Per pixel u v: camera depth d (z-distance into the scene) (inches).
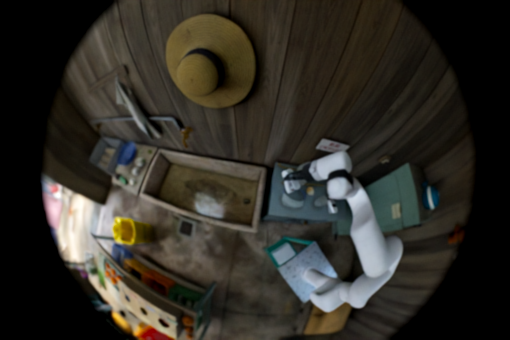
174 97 22.28
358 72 12.51
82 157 29.70
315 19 8.06
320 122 23.42
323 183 37.21
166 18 7.40
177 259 47.52
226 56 13.64
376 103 15.49
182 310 17.16
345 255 53.29
